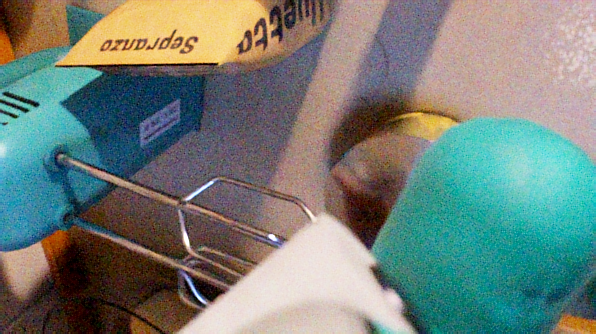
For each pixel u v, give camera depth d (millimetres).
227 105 434
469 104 353
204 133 457
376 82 373
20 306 567
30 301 577
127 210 543
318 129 409
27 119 299
